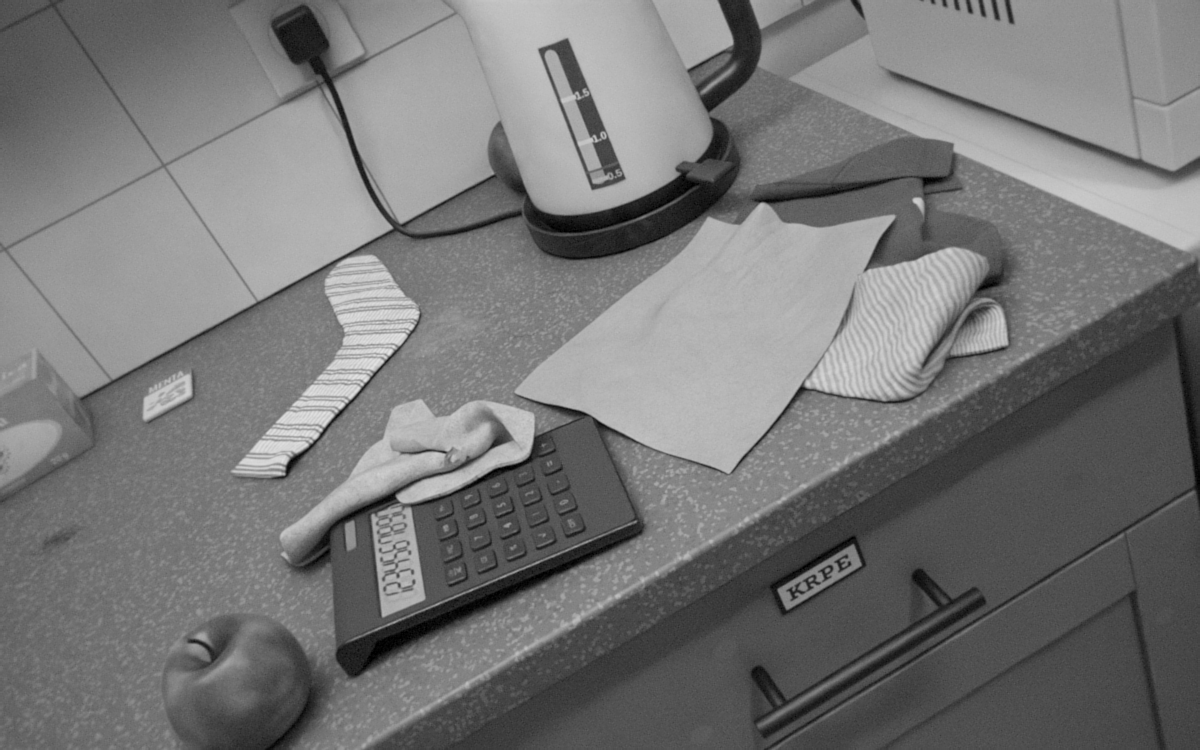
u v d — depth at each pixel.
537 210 0.883
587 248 0.847
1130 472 0.678
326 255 1.043
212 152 0.969
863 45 1.100
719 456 0.608
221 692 0.536
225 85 0.949
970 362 0.593
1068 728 0.784
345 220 1.034
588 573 0.579
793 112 0.922
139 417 0.946
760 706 0.657
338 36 0.954
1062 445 0.647
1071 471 0.660
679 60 0.838
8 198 0.930
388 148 1.019
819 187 0.774
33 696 0.684
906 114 0.952
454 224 1.011
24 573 0.810
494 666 0.553
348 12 0.957
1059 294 0.609
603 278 0.823
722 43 1.084
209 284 1.018
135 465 0.878
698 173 0.806
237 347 0.982
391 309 0.906
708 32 1.074
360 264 1.009
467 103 1.026
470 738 0.591
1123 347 0.601
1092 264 0.618
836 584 0.634
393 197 1.040
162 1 0.906
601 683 0.606
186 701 0.535
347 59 0.964
